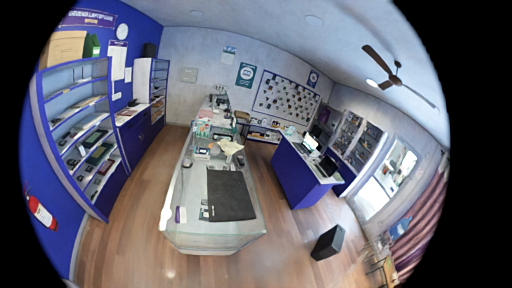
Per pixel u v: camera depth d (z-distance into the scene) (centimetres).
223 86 265.0
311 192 145.0
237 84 268.5
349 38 58.7
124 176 133.1
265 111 314.5
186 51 206.1
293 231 141.2
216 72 246.3
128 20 60.9
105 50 58.8
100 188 78.9
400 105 69.5
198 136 115.9
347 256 93.0
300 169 170.8
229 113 198.7
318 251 98.9
